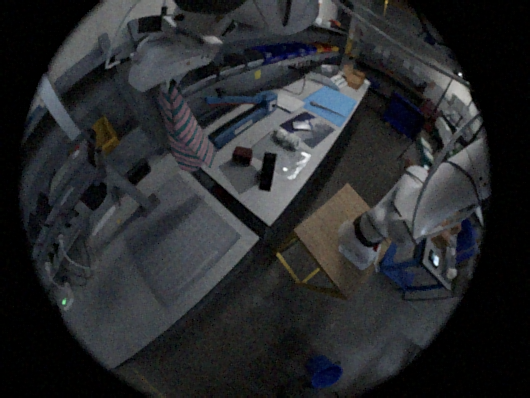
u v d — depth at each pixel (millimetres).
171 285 393
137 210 532
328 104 960
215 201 577
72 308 215
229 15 77
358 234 425
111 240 468
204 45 194
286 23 96
